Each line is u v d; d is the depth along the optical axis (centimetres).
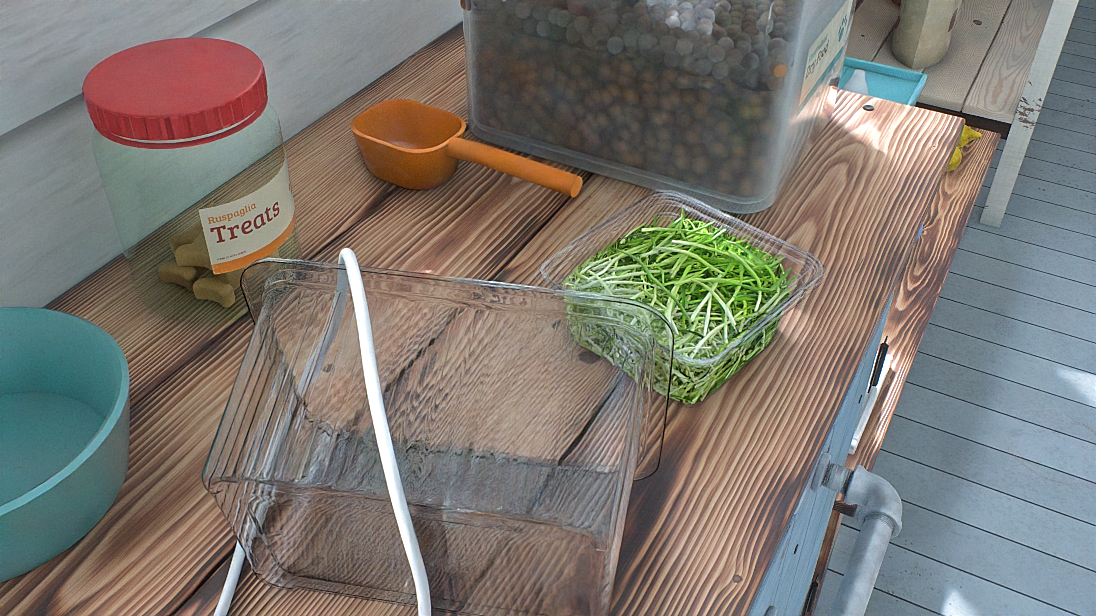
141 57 58.7
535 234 71.0
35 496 44.9
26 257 61.6
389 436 38.6
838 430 85.2
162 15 65.1
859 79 174.2
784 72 65.1
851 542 150.0
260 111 57.8
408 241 69.5
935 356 181.9
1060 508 155.5
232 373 59.2
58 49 59.1
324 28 79.8
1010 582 145.0
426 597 40.9
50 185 61.5
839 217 72.5
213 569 49.0
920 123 83.1
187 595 47.8
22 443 53.5
